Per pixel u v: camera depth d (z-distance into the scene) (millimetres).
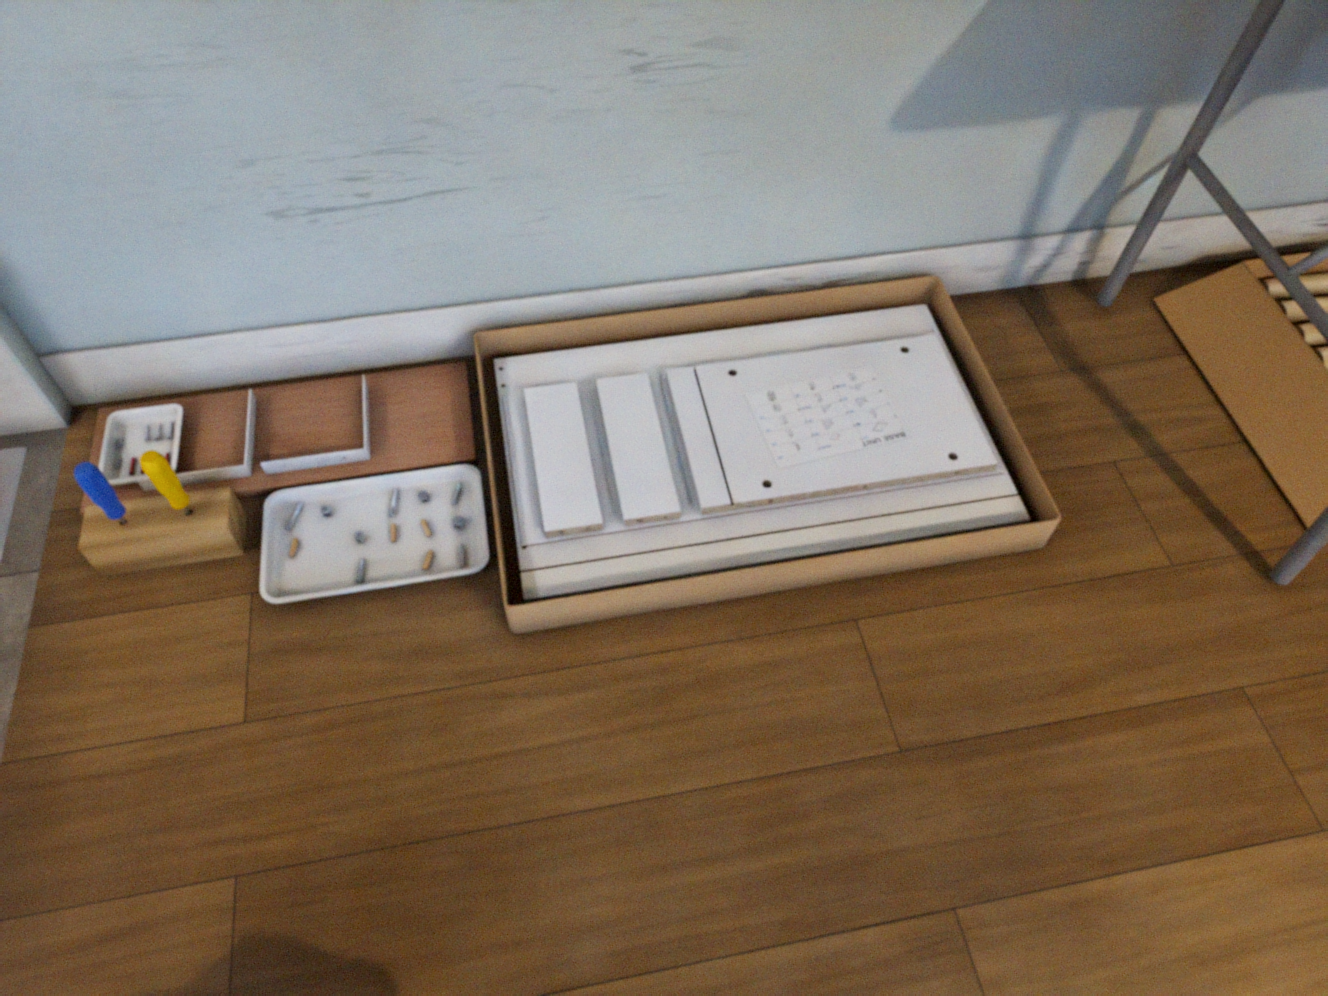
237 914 1118
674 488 1400
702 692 1286
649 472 1415
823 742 1250
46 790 1195
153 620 1330
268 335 1503
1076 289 1744
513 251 1475
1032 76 1403
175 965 1086
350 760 1224
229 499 1364
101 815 1179
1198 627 1357
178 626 1326
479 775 1216
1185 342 1660
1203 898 1150
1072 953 1112
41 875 1138
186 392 1564
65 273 1357
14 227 1286
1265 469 1519
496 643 1321
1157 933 1126
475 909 1126
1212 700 1294
